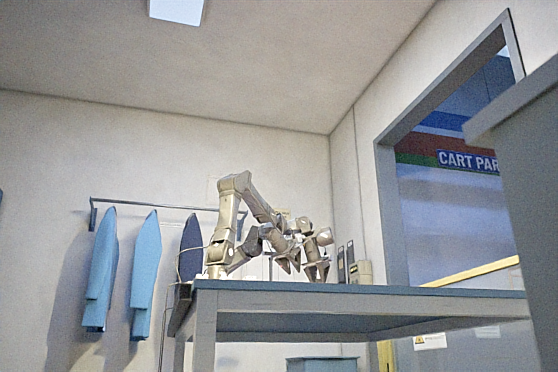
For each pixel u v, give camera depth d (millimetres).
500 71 5373
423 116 2952
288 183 3967
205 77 3417
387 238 3031
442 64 2617
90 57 3183
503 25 2148
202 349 1031
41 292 3087
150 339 3182
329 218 3962
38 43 3041
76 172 3454
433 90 2679
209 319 1059
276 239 1787
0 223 3168
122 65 3270
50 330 3021
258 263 3607
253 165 3929
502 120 526
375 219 3222
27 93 3565
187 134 3849
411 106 2878
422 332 1918
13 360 2899
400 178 4352
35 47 3077
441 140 4688
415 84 2880
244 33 2980
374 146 3322
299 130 4187
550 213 453
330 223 3946
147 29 2933
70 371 2970
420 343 2456
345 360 3084
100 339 3089
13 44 3046
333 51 3161
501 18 2165
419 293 1219
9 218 3197
